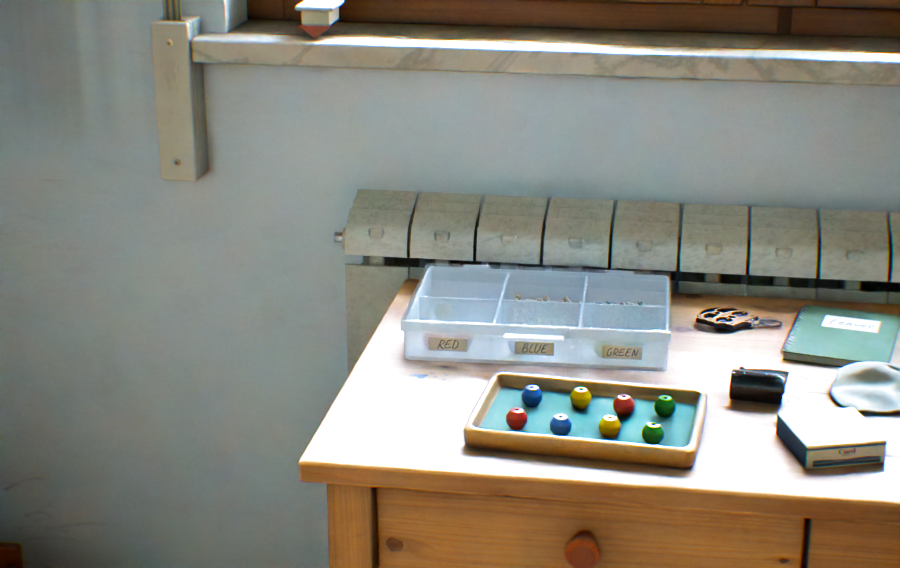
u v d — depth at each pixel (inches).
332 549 56.98
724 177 75.28
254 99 77.60
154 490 85.78
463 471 54.40
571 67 72.67
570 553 54.54
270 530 85.48
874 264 70.88
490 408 58.68
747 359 64.03
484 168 76.95
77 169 80.27
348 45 73.97
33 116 79.69
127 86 78.39
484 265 78.60
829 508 52.63
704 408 57.69
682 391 59.16
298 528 85.17
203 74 77.43
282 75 76.98
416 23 78.75
